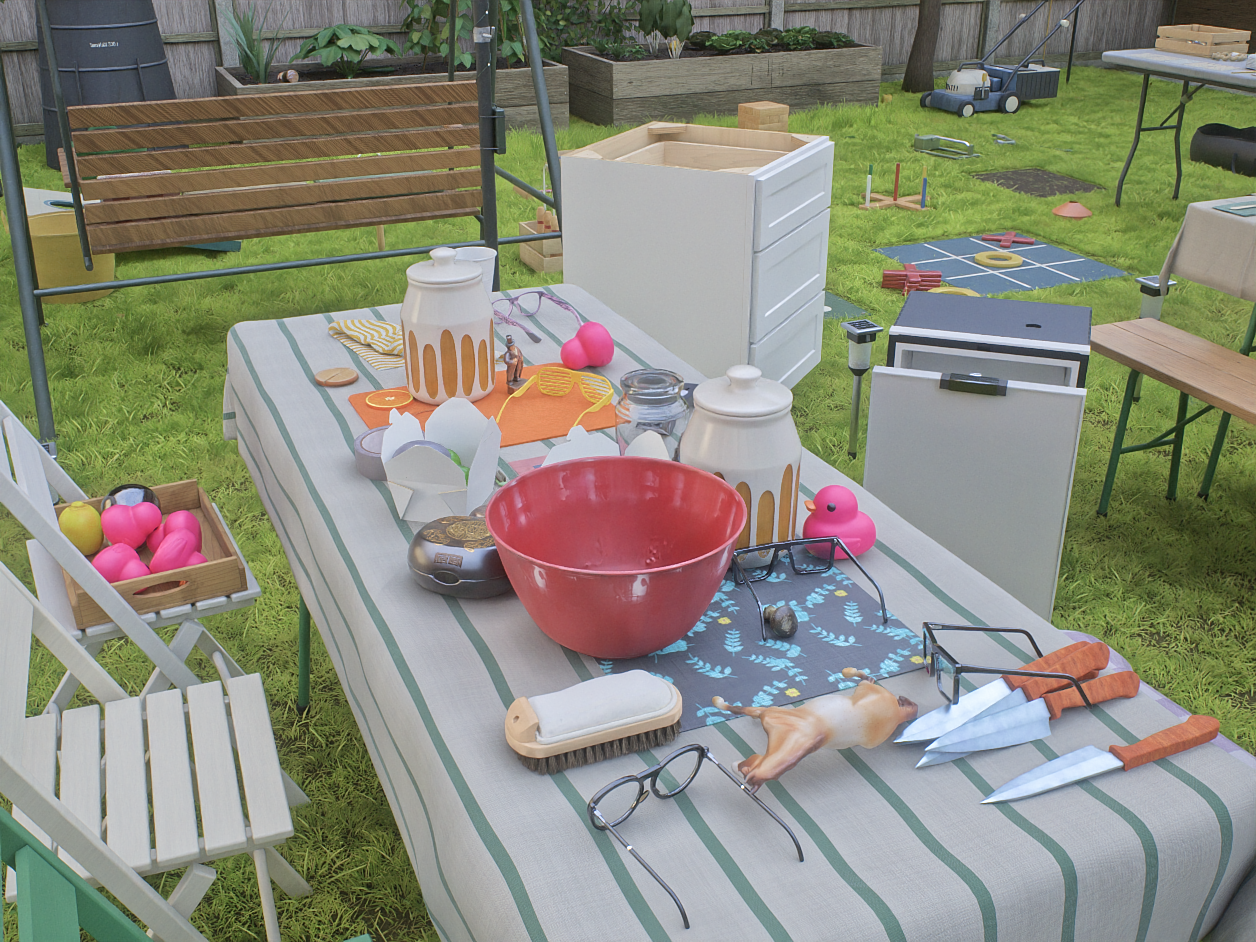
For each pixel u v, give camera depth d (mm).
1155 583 3083
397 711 1391
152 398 4132
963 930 1083
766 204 3450
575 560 1545
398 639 1454
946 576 1579
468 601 1538
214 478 3599
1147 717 1316
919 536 1674
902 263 5583
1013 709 1293
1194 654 2782
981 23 10335
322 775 2443
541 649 1443
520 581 1363
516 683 1383
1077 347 2888
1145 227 6033
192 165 4036
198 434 3920
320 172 4219
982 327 3043
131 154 3940
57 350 4609
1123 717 1320
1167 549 3225
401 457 1667
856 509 1608
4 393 4183
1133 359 3167
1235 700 2654
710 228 3502
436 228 6116
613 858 1137
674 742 1289
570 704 1253
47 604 2139
